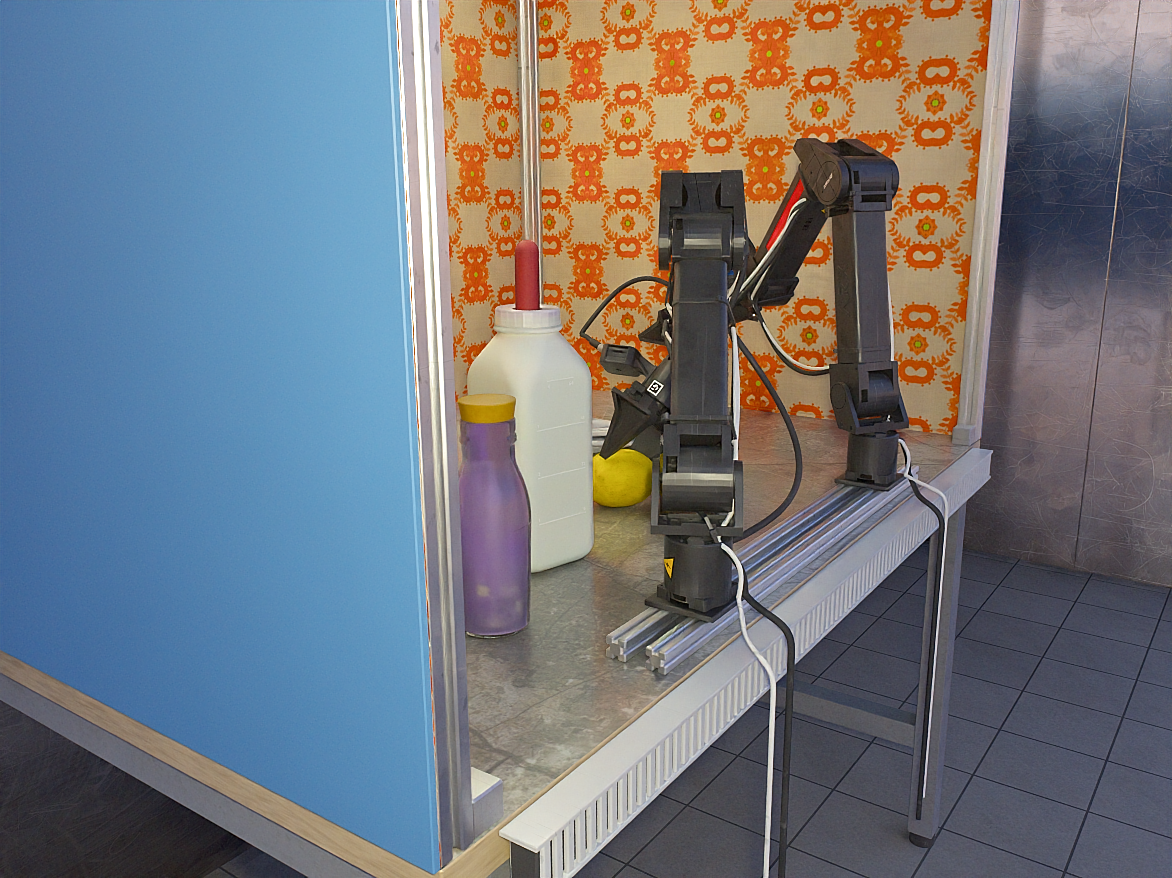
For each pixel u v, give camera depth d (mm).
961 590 2763
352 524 545
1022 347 2866
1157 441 2710
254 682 634
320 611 578
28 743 1363
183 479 634
